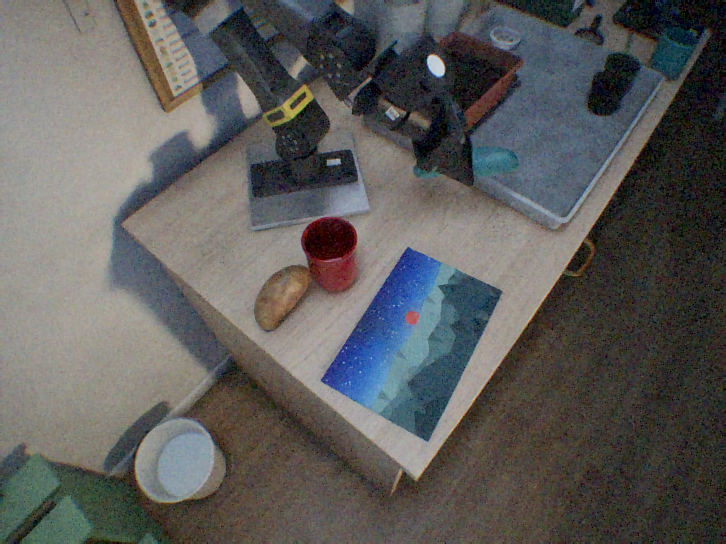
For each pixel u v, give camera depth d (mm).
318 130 683
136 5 584
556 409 1335
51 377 844
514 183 800
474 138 860
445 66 500
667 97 938
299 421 1320
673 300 1520
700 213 1722
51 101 574
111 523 902
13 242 639
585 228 750
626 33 1071
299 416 1192
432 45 492
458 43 911
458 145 605
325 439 1170
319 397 610
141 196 794
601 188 797
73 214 700
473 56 908
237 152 849
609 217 1710
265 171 783
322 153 815
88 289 808
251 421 1327
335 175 787
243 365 1231
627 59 910
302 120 666
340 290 686
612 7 1140
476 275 704
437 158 598
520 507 1197
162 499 1041
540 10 1078
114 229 785
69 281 764
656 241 1650
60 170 641
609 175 814
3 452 834
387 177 811
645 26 1061
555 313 1500
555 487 1221
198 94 769
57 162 630
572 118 892
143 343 1023
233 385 1384
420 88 490
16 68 514
